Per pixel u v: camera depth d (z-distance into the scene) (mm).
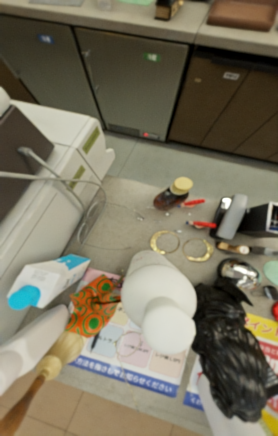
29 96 1212
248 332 201
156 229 353
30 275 200
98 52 763
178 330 97
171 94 877
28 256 231
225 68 692
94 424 844
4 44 850
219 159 1308
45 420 850
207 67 706
